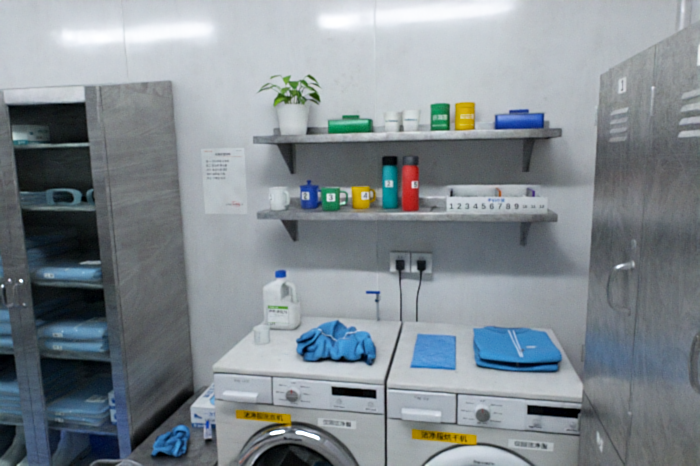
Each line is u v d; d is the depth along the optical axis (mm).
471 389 1484
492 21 1897
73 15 2235
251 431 1682
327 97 2066
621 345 1035
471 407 1490
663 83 844
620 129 1053
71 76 2284
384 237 2111
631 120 993
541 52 1880
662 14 1783
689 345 739
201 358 2381
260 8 2064
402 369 1621
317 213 1902
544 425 1455
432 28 1943
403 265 2061
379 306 2163
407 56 1978
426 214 1820
